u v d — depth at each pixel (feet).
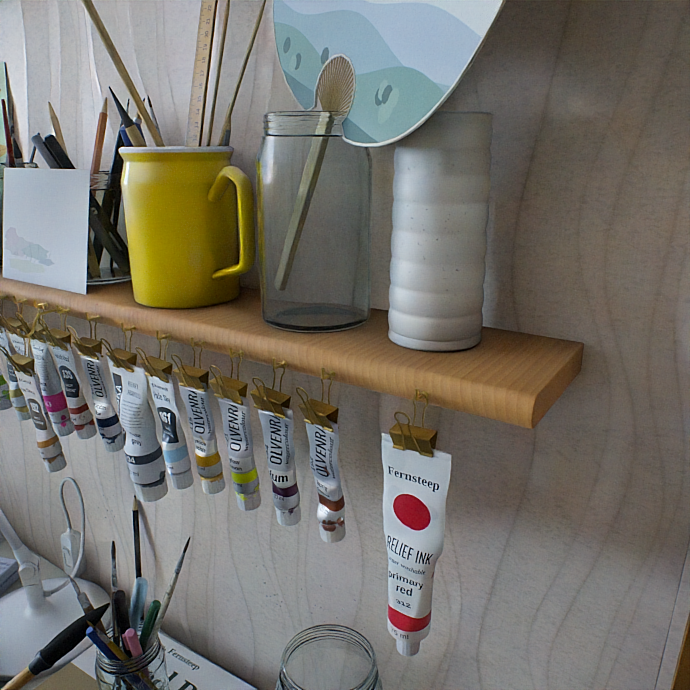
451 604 1.710
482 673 1.714
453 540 1.648
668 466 1.290
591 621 1.484
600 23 1.145
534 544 1.516
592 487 1.396
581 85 1.192
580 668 1.535
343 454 1.783
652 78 1.123
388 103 1.124
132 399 1.588
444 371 1.153
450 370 1.158
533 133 1.266
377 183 1.494
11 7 2.090
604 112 1.183
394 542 1.233
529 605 1.570
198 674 2.229
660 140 1.143
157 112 1.834
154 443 1.642
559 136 1.240
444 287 1.212
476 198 1.180
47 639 2.323
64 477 2.732
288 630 2.139
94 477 2.586
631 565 1.392
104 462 2.510
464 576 1.660
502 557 1.577
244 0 1.564
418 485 1.159
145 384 1.549
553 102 1.229
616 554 1.405
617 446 1.340
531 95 1.248
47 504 2.896
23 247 1.880
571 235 1.278
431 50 1.019
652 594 1.381
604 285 1.268
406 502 1.181
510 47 1.245
